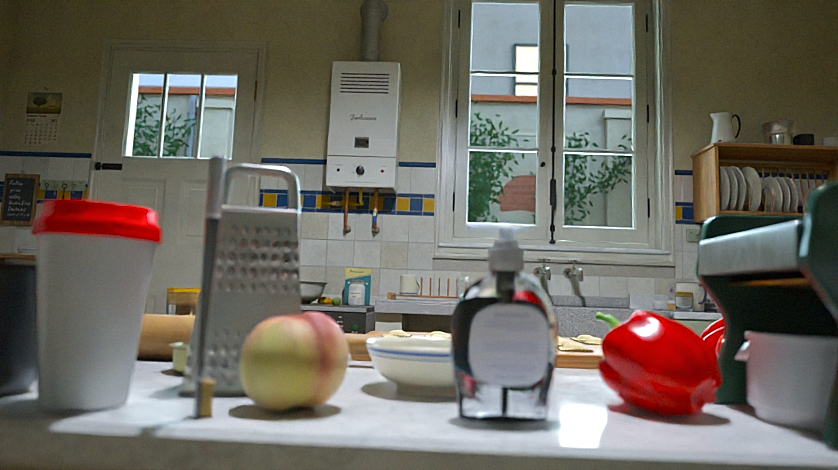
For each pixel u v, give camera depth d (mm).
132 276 424
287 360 413
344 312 2528
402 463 361
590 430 408
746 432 417
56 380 399
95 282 405
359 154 2958
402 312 2465
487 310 425
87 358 403
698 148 3147
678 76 3195
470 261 3119
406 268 3117
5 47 3272
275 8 3314
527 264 3107
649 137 3255
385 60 3258
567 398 538
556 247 3083
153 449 366
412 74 3244
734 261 477
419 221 3143
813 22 3206
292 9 3310
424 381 511
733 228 547
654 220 3202
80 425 373
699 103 3174
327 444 363
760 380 458
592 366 775
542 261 2956
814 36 3196
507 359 421
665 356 453
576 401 524
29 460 368
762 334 459
